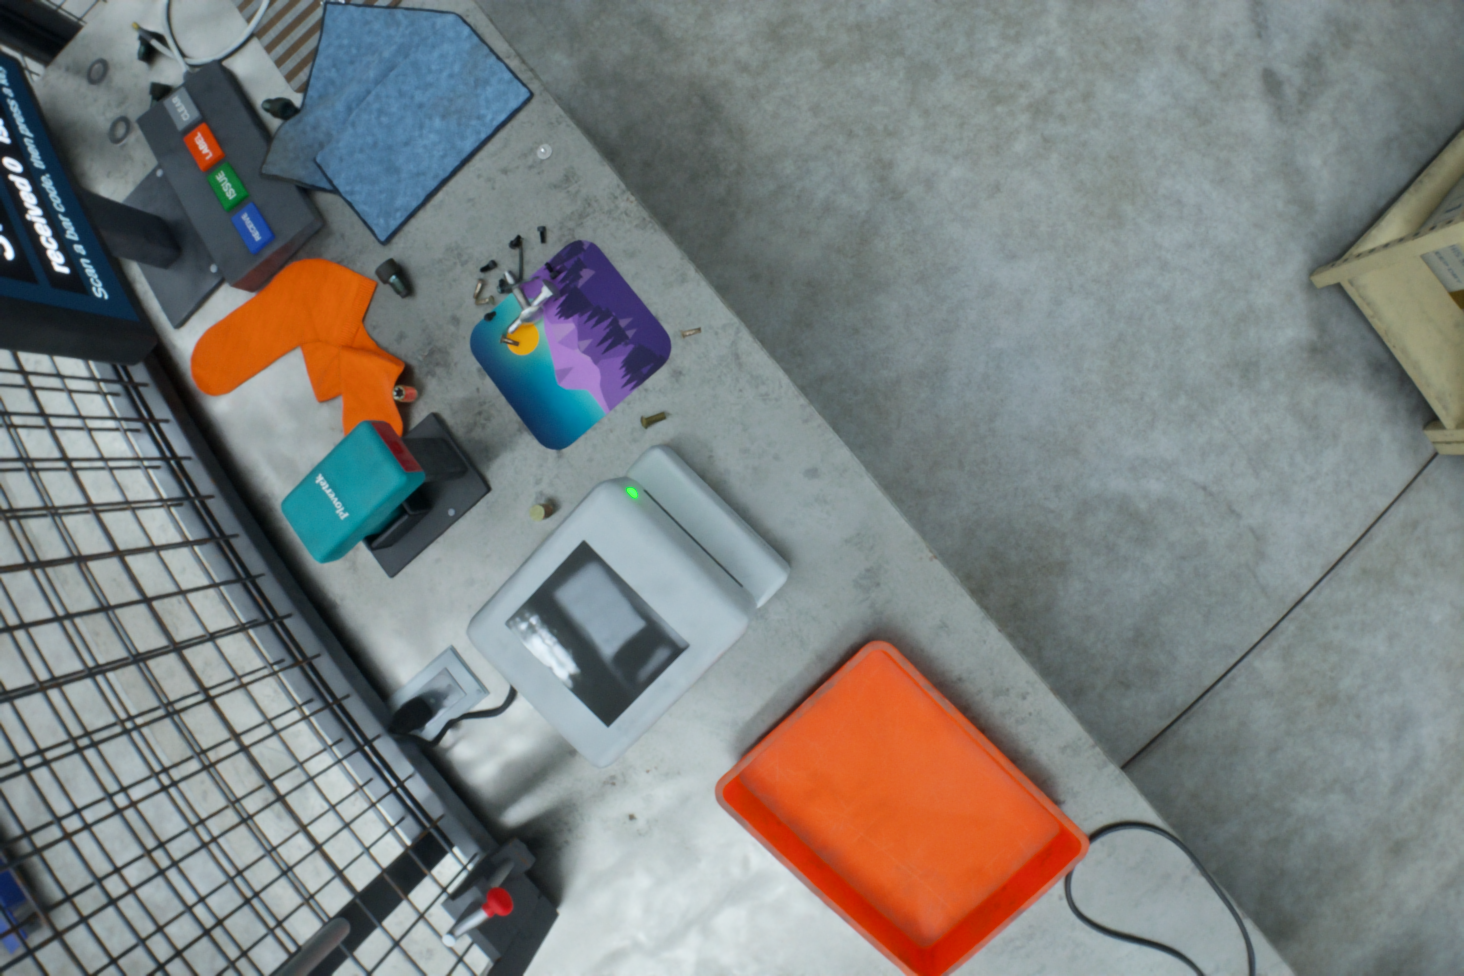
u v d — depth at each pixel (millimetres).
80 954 1690
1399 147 1829
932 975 752
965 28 1860
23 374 641
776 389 847
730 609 695
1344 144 1830
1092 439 1782
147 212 836
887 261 1818
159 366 843
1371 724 1719
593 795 815
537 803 814
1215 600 1750
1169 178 1827
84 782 1733
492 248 862
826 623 827
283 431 849
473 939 668
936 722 815
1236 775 1716
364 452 673
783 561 809
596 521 699
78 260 630
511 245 853
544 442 844
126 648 570
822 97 1850
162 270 858
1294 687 1730
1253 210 1819
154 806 1729
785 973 796
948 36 1859
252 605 801
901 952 763
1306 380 1786
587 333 852
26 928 1621
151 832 514
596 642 691
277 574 805
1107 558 1761
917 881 801
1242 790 1712
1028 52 1854
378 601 833
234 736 614
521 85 873
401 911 804
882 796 809
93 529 842
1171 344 1797
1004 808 806
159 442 825
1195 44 1853
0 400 644
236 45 881
